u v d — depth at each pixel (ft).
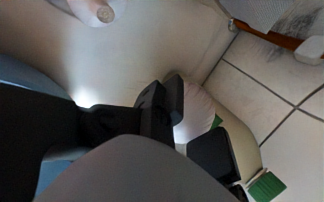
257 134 0.856
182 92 0.286
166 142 0.182
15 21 0.486
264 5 0.454
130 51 0.719
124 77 0.781
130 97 0.874
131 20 0.642
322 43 0.659
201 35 0.870
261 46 0.897
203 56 0.973
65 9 0.513
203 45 0.920
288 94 0.782
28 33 0.507
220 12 0.668
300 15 0.807
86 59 0.643
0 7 0.469
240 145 0.601
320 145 0.697
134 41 0.701
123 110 0.184
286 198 0.743
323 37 0.662
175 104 0.236
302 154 0.722
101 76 0.719
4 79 0.231
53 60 0.581
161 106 0.218
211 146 0.359
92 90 0.737
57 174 0.790
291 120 0.760
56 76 0.620
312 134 0.712
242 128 0.629
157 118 0.199
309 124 0.720
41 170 0.794
